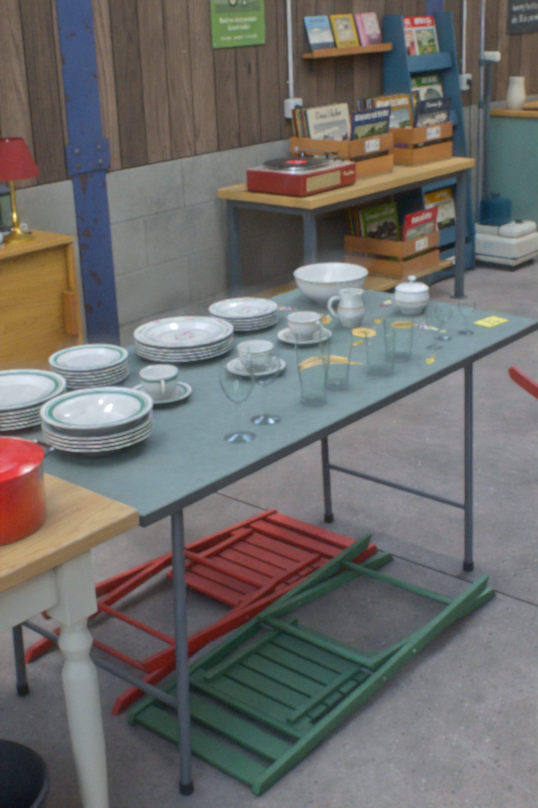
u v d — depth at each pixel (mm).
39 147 4299
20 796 1987
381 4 5761
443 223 6311
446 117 5596
